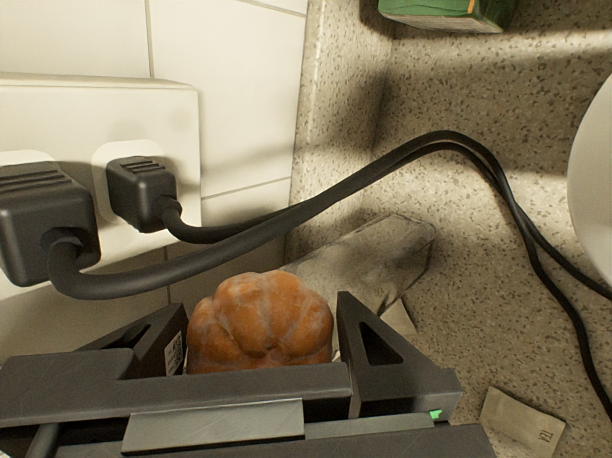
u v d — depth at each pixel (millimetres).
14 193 90
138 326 118
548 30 229
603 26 213
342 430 83
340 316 137
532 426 299
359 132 304
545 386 290
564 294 264
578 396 276
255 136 228
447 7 195
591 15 215
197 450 72
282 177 263
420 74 287
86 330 183
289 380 84
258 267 280
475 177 281
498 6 207
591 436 278
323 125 260
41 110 113
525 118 250
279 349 126
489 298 300
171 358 120
